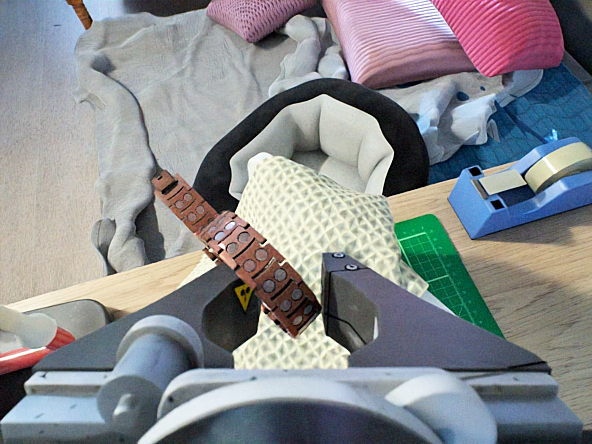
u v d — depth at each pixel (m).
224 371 0.061
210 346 0.089
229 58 1.216
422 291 0.216
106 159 1.040
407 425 0.051
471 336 0.093
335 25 1.147
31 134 1.716
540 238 0.395
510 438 0.070
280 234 0.247
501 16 0.891
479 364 0.082
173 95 1.147
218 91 1.144
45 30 2.093
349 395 0.052
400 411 0.053
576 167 0.362
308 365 0.234
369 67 1.010
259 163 0.267
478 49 0.930
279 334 0.240
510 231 0.401
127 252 0.823
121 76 1.210
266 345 0.241
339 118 0.833
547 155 0.366
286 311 0.131
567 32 1.216
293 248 0.238
